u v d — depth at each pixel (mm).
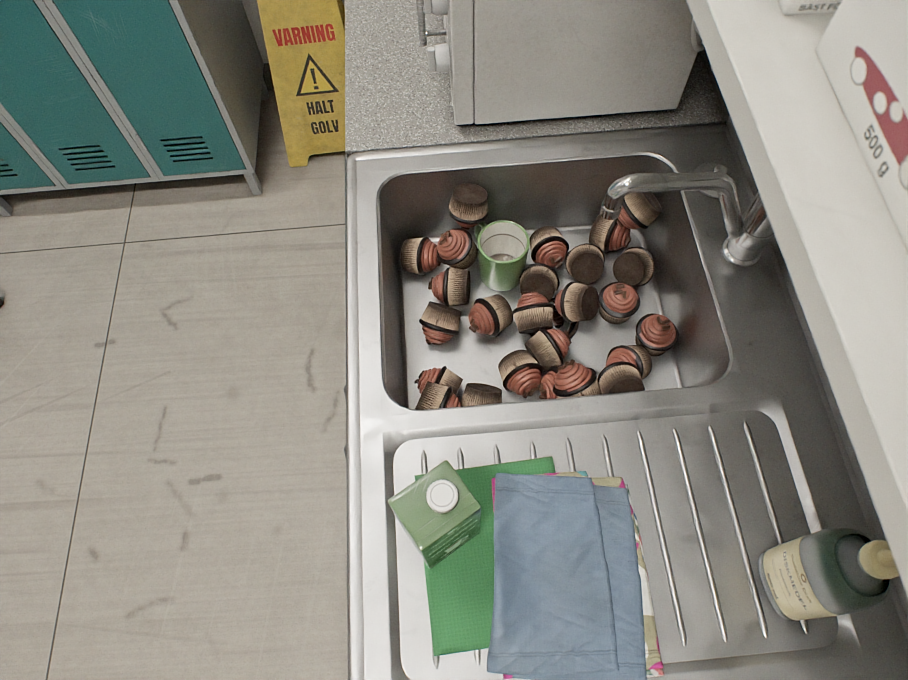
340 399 1797
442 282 1018
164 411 1794
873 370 242
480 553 734
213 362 1859
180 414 1789
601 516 743
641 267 1017
